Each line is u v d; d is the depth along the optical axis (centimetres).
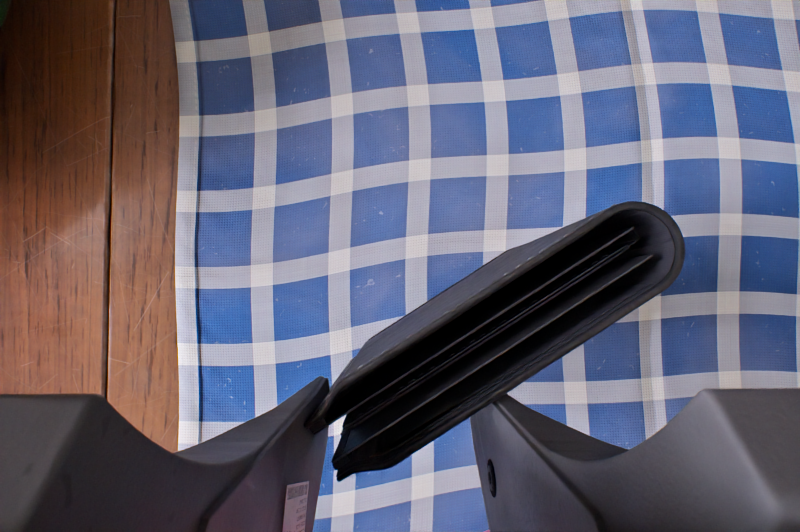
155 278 25.1
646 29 25.8
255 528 8.5
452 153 25.4
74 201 25.3
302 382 24.8
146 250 25.2
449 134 25.4
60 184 25.3
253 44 25.6
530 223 25.2
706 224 25.3
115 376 24.9
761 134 25.5
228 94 25.4
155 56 25.7
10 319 25.0
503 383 12.0
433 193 25.3
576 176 25.4
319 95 25.5
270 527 9.4
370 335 24.9
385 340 16.1
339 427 24.7
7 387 24.8
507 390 11.9
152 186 25.3
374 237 25.2
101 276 25.1
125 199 25.3
